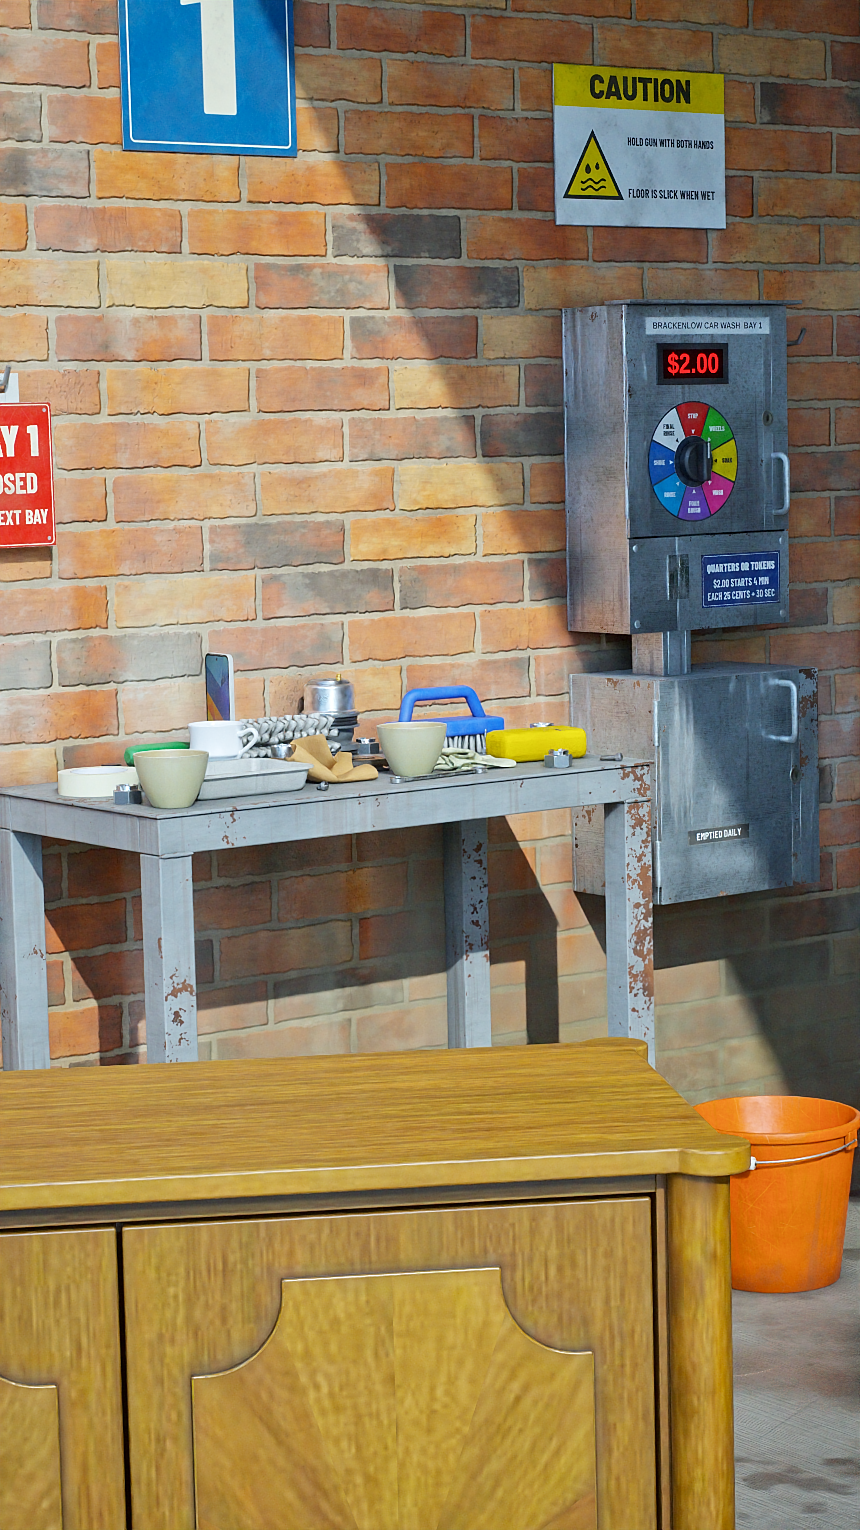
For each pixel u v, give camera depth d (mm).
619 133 4949
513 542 4884
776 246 5174
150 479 4477
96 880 4470
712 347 4893
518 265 4851
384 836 4773
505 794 4346
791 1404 4274
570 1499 2278
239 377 4556
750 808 4929
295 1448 2248
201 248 4501
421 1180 2213
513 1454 2269
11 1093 2477
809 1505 3876
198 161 4488
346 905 4739
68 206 4365
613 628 4870
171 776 4040
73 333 4384
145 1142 2293
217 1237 2231
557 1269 2265
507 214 4831
